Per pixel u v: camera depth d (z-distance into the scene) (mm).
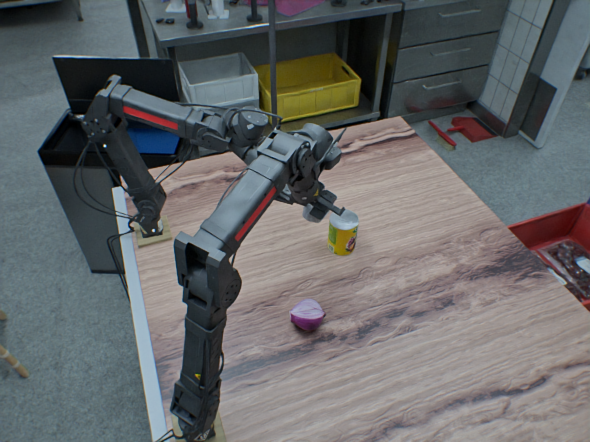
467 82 3189
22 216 2671
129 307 2246
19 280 2353
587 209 1986
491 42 3038
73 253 2480
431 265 1273
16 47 4144
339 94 3013
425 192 1481
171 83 1962
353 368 1060
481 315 1162
